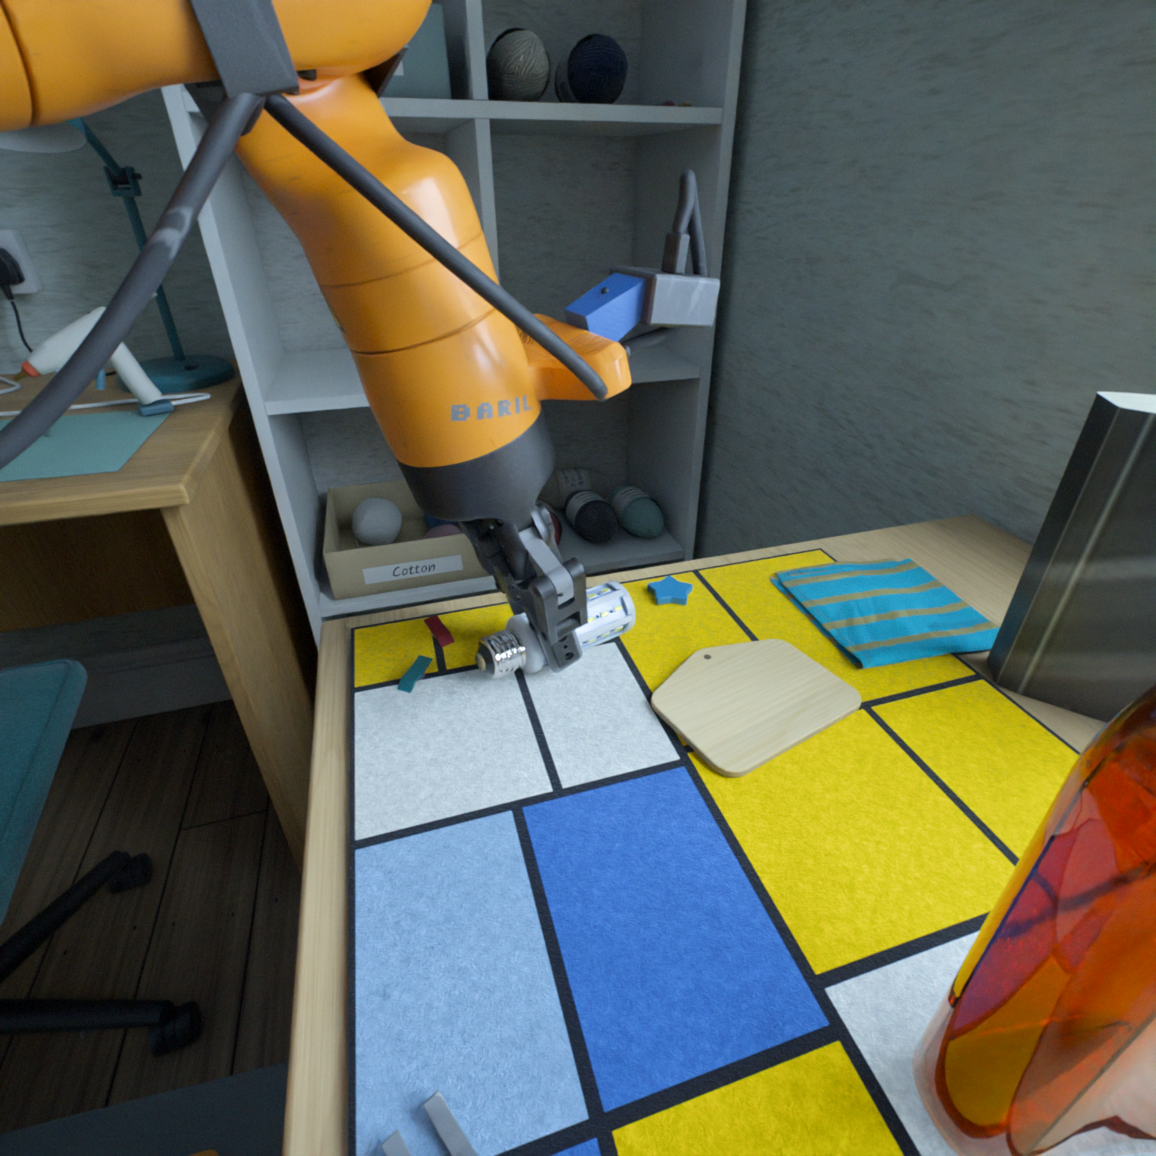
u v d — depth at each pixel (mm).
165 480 669
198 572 740
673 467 1208
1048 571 353
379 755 345
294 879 1087
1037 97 515
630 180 1164
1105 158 476
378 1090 218
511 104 792
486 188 829
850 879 284
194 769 1290
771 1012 239
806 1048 229
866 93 682
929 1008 240
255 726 866
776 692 379
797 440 895
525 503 305
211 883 1081
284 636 1097
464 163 911
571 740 354
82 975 956
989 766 338
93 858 1121
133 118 953
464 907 273
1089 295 501
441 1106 210
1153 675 346
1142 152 453
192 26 167
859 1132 209
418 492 304
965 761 341
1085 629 354
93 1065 859
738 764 333
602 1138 207
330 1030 237
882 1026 235
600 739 355
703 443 1111
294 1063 228
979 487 624
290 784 974
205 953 983
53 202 973
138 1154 548
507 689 390
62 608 1189
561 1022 236
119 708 1393
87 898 981
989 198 568
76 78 164
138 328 1082
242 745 1344
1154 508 311
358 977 249
